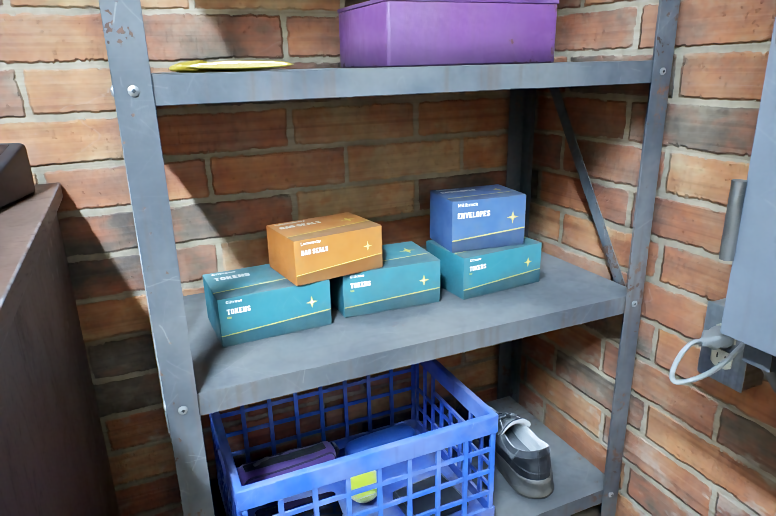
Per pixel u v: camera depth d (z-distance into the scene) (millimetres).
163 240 655
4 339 430
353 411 1279
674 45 875
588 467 1180
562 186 1196
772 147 530
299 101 1040
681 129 921
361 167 1124
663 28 858
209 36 951
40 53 866
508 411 1375
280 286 865
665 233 979
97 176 943
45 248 742
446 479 1117
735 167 848
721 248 582
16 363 498
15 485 435
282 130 1043
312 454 1147
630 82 865
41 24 856
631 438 1123
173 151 979
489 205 992
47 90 882
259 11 971
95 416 965
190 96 627
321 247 867
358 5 840
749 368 834
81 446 771
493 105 1204
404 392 1321
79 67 890
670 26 862
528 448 1188
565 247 1215
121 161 951
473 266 984
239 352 829
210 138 997
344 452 1231
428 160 1179
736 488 927
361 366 814
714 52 851
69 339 818
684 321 970
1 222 678
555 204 1224
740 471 915
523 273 1042
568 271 1114
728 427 923
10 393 463
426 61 802
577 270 1118
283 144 1050
